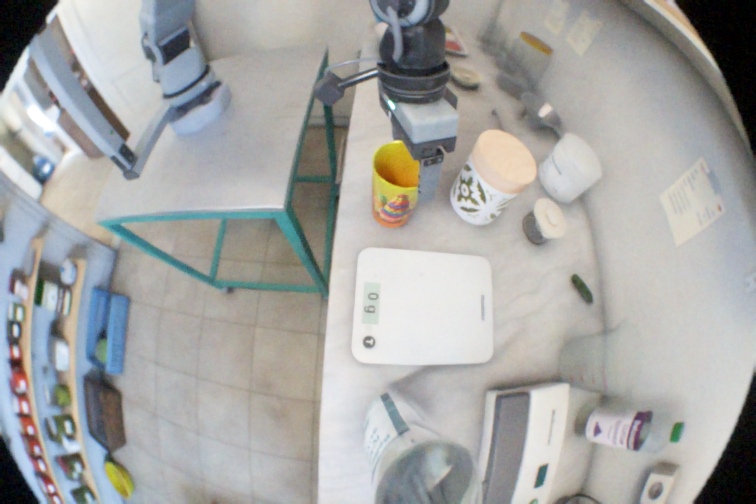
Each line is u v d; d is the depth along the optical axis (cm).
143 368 104.5
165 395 101.7
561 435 26.3
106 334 106.2
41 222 49.7
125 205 37.7
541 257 41.9
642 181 27.1
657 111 17.3
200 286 122.2
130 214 37.1
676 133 14.2
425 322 35.8
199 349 112.1
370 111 50.4
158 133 34.5
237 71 50.9
